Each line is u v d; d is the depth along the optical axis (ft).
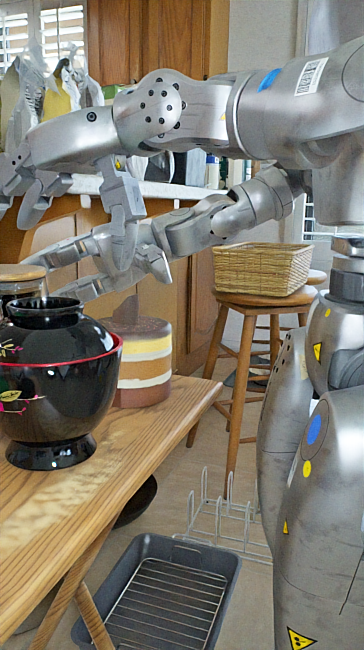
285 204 2.114
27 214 1.670
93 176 3.460
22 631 3.405
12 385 1.117
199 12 8.080
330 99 0.941
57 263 2.111
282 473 2.136
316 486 1.322
